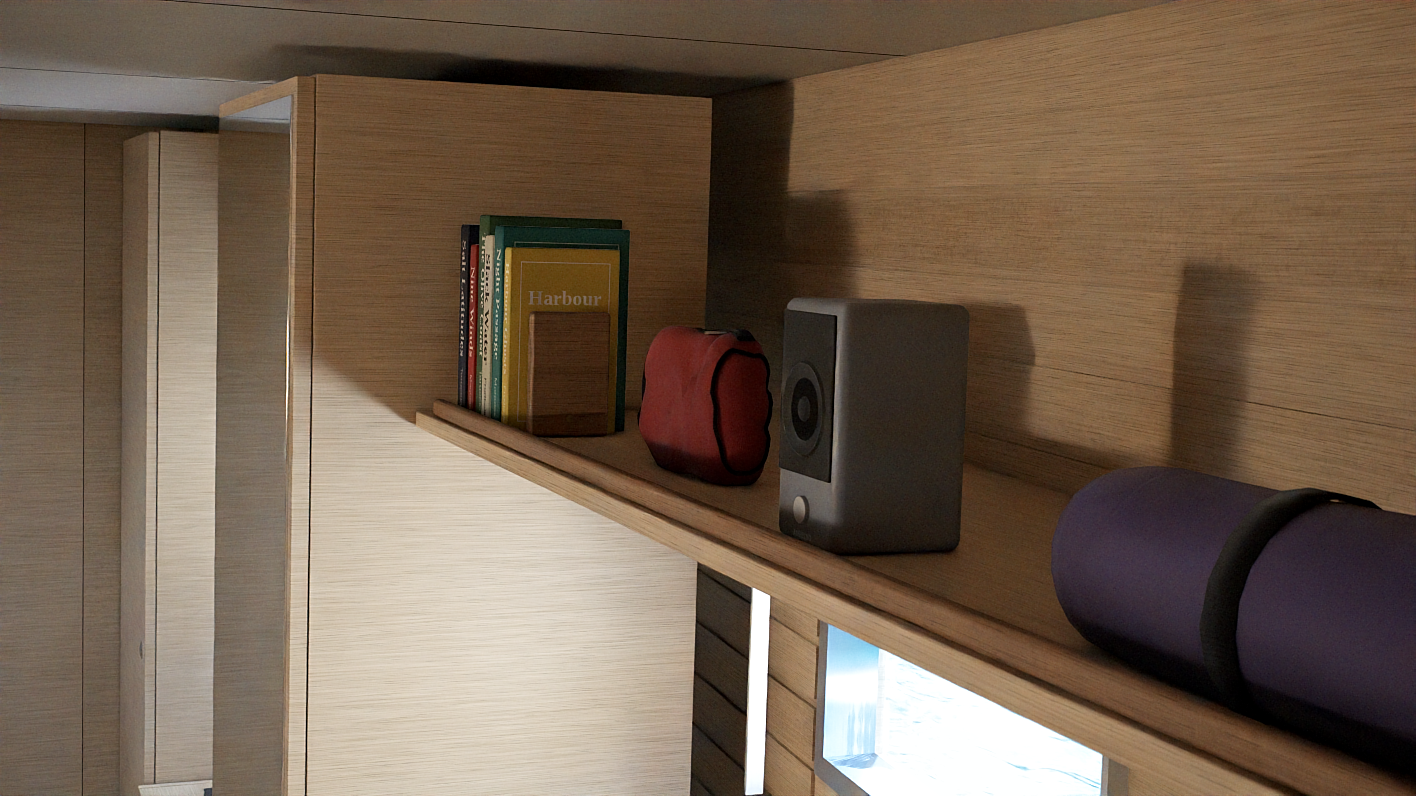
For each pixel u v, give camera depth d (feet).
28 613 12.568
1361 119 3.717
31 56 7.107
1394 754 2.311
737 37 5.558
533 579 6.669
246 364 7.203
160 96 9.305
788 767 6.929
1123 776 4.549
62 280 12.457
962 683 2.956
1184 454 4.329
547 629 6.707
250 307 7.103
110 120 11.956
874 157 6.169
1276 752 2.279
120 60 7.158
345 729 6.454
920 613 3.118
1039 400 5.026
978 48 5.448
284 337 6.376
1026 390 5.100
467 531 6.558
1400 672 2.251
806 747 6.744
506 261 5.783
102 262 12.545
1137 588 2.751
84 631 12.719
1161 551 2.719
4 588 12.494
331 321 6.306
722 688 7.772
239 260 7.373
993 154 5.313
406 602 6.496
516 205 6.519
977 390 5.397
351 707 6.455
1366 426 3.691
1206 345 4.245
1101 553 2.847
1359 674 2.315
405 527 6.470
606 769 6.846
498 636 6.638
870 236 6.197
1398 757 2.307
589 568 6.748
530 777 6.734
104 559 12.727
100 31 6.023
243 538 7.288
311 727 6.407
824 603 3.424
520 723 6.700
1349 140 3.754
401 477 6.449
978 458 5.386
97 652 12.765
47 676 12.653
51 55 7.030
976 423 5.436
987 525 4.283
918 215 5.817
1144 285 4.538
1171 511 2.761
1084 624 2.942
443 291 6.446
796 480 3.943
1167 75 4.447
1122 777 4.549
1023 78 5.170
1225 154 4.181
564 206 6.587
